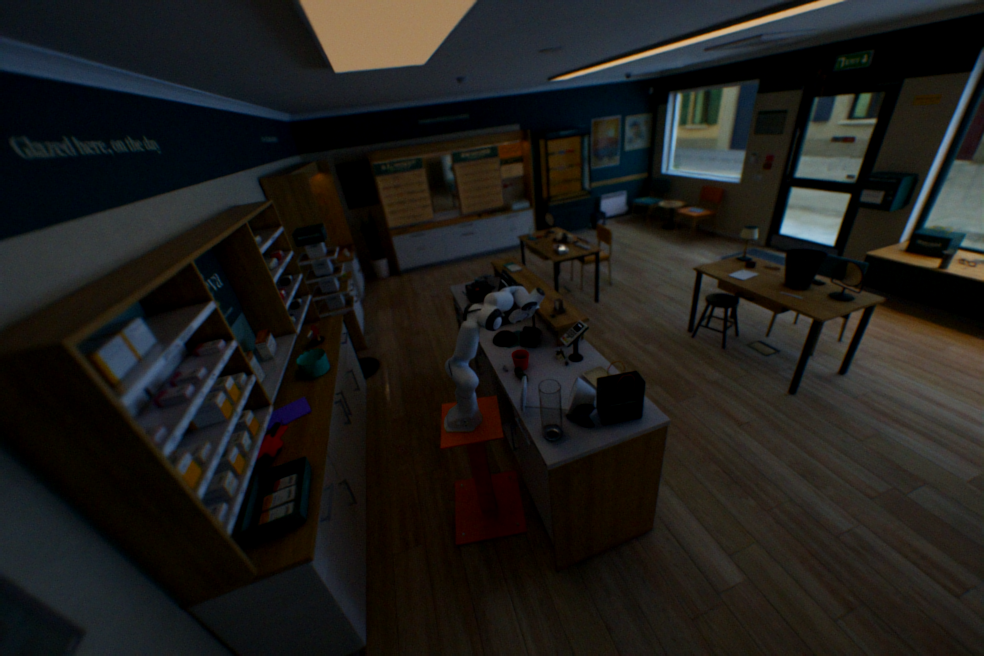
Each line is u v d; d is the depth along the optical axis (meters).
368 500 2.578
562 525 1.849
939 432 2.521
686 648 1.695
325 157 5.727
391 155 5.770
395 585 2.075
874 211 4.334
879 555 1.928
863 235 4.493
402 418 3.270
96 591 1.034
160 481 1.070
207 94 2.531
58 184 1.256
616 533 2.059
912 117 3.841
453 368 1.877
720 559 1.998
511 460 2.734
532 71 3.895
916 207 4.008
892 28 3.804
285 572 1.384
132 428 0.980
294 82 2.597
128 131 1.701
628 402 1.707
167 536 1.156
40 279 1.108
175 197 1.945
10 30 1.063
